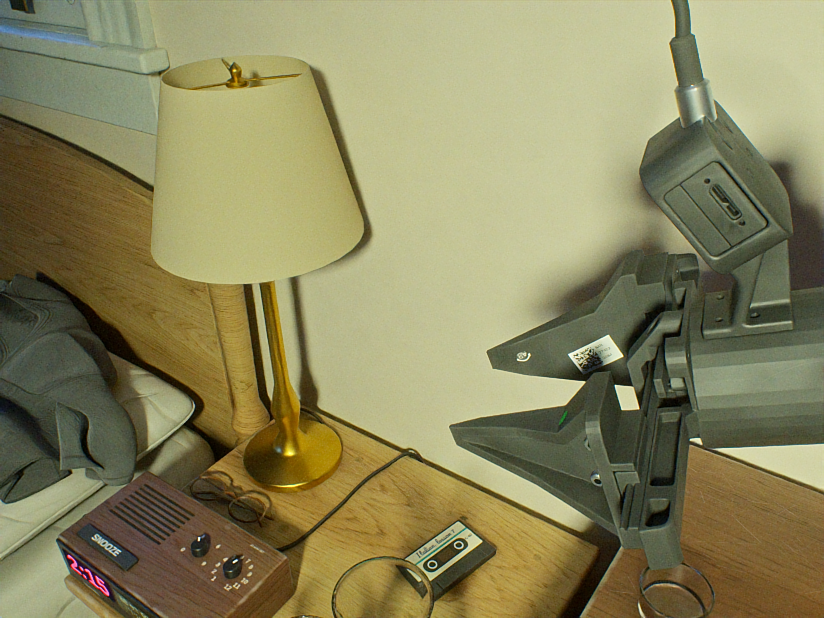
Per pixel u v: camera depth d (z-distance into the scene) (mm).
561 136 684
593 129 662
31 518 931
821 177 566
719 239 233
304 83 715
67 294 1331
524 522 896
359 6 753
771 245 228
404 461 994
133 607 749
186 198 710
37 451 935
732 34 559
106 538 798
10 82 1220
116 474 987
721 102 586
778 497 654
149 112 1022
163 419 1085
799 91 549
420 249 855
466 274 830
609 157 664
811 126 555
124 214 1083
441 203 805
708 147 218
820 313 246
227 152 686
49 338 1071
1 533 902
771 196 234
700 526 629
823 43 525
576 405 255
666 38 589
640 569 593
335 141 786
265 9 831
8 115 1311
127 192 1050
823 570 585
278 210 712
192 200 707
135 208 1057
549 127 687
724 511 642
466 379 906
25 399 1051
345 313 989
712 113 229
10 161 1231
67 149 1120
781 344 247
